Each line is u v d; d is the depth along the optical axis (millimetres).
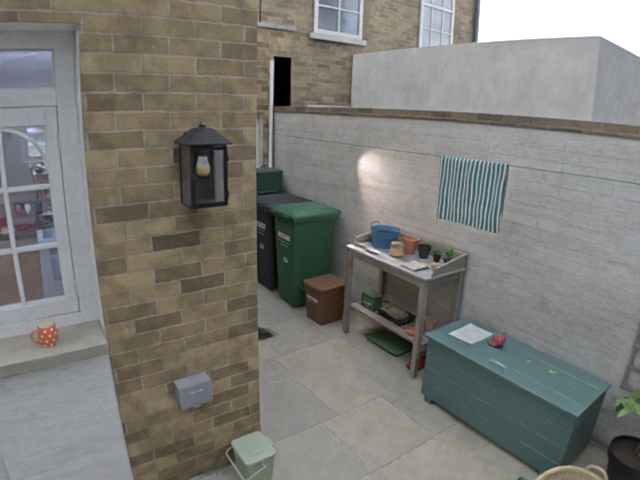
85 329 1872
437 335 2886
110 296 1787
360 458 2479
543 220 2728
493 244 3073
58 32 1581
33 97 1593
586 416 2210
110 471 1982
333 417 2840
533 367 2504
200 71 1772
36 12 1361
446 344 2772
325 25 6534
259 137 5500
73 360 1706
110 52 1549
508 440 2458
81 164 1746
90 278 1909
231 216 2030
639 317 2281
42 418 1730
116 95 1605
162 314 1947
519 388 2365
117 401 1918
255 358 2318
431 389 2953
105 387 1876
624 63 4358
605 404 2490
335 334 3941
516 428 2404
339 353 3629
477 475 2339
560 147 2561
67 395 1778
